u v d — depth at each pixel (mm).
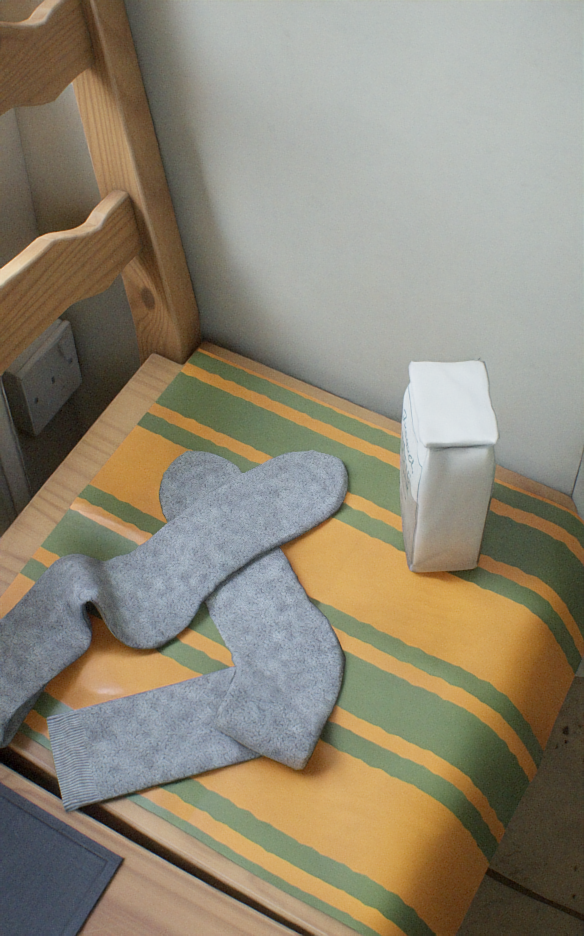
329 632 855
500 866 1213
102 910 734
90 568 873
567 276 821
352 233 905
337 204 892
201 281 1041
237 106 876
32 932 721
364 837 763
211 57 855
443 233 856
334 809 778
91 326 1181
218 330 1076
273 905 737
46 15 786
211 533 904
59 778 787
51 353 1156
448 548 868
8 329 843
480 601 881
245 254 986
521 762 837
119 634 849
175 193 979
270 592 877
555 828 1238
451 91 766
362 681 841
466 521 844
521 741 835
